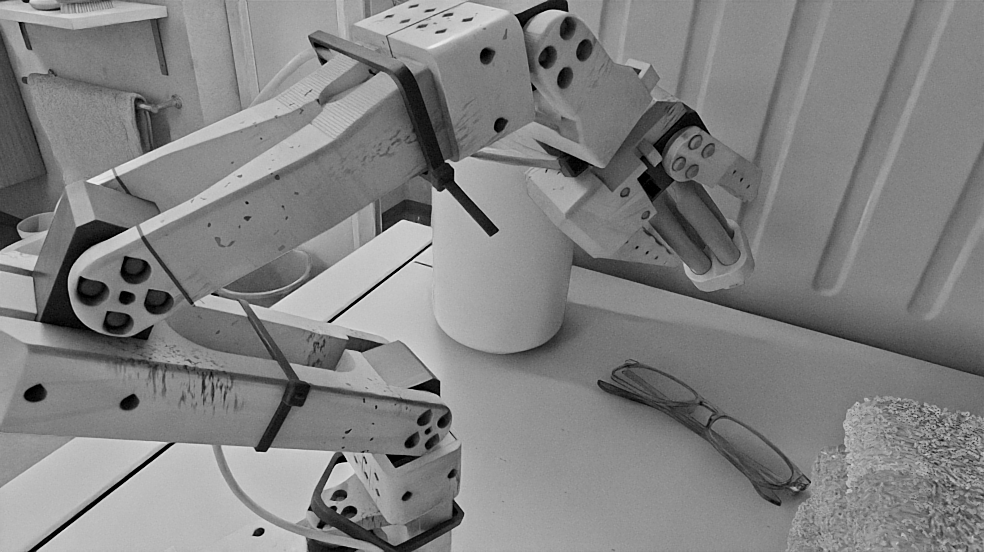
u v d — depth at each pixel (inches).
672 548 12.96
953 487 9.48
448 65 6.25
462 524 13.32
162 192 6.91
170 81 66.41
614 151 8.32
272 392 6.91
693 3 18.03
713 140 9.39
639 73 8.08
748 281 21.04
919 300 18.83
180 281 5.72
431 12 7.13
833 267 19.61
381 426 8.18
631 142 9.21
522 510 13.68
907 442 10.29
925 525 8.85
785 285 20.50
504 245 15.99
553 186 9.69
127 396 6.20
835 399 17.22
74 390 5.61
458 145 6.77
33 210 94.28
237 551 9.29
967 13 15.21
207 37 64.22
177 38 63.00
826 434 16.02
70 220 5.67
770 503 14.05
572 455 15.13
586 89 7.52
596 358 18.49
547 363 18.21
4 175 82.19
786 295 20.63
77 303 5.30
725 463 15.06
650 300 21.40
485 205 15.50
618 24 19.37
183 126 68.73
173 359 6.20
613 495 14.12
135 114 65.35
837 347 19.37
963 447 10.22
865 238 18.69
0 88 78.91
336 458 10.78
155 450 14.82
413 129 6.55
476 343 17.85
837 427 16.26
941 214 17.45
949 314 18.51
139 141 66.75
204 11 63.04
